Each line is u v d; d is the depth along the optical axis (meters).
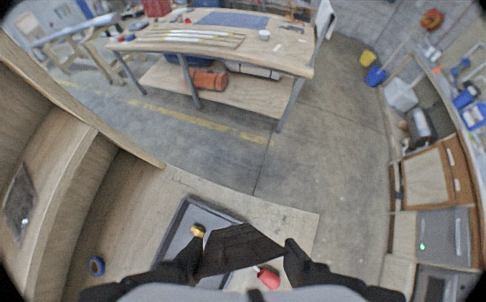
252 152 1.384
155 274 0.058
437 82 0.808
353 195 1.201
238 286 0.266
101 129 0.176
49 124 0.157
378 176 1.282
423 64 0.982
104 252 0.268
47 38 1.356
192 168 1.299
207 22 1.044
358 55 2.401
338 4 2.273
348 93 1.816
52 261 0.173
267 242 0.114
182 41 0.850
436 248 0.481
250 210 0.353
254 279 0.275
